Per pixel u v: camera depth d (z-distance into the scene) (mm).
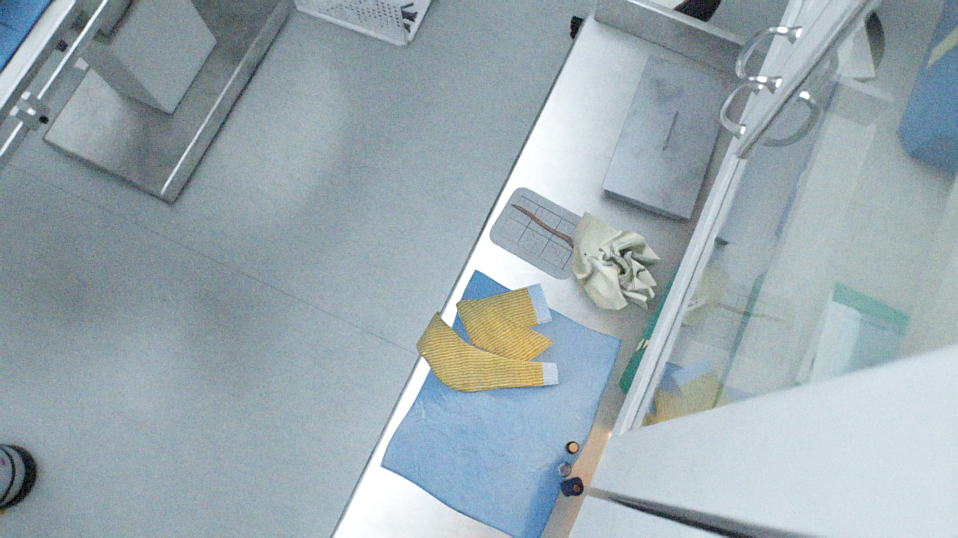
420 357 1336
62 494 2151
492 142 2440
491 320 1338
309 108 2474
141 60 2104
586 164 1433
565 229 1395
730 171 786
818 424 261
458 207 2380
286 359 2253
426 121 2461
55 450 2184
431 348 1333
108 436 2194
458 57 2523
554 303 1360
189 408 2215
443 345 1335
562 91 1474
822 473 241
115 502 2145
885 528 191
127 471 2168
